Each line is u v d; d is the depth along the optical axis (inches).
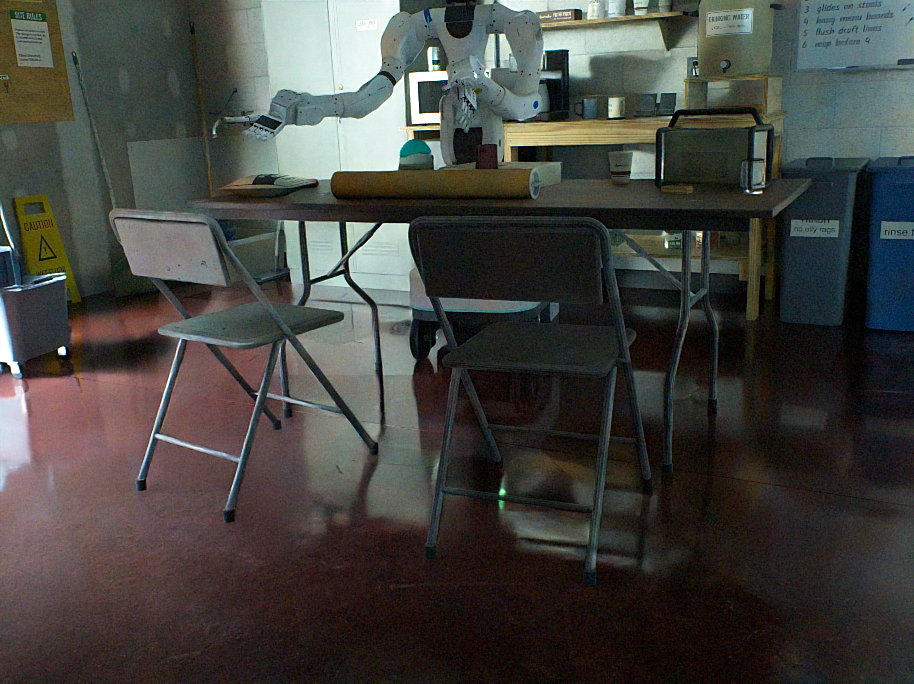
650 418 113.26
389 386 130.86
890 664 63.61
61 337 149.38
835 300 151.11
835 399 117.08
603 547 81.62
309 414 120.51
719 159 98.85
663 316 164.19
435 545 80.83
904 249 143.91
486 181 99.43
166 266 90.80
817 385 122.82
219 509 93.04
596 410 117.00
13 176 188.64
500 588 75.58
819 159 147.67
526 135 168.28
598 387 126.13
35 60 190.08
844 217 146.77
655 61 175.96
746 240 173.16
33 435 117.43
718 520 85.75
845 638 66.77
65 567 82.60
